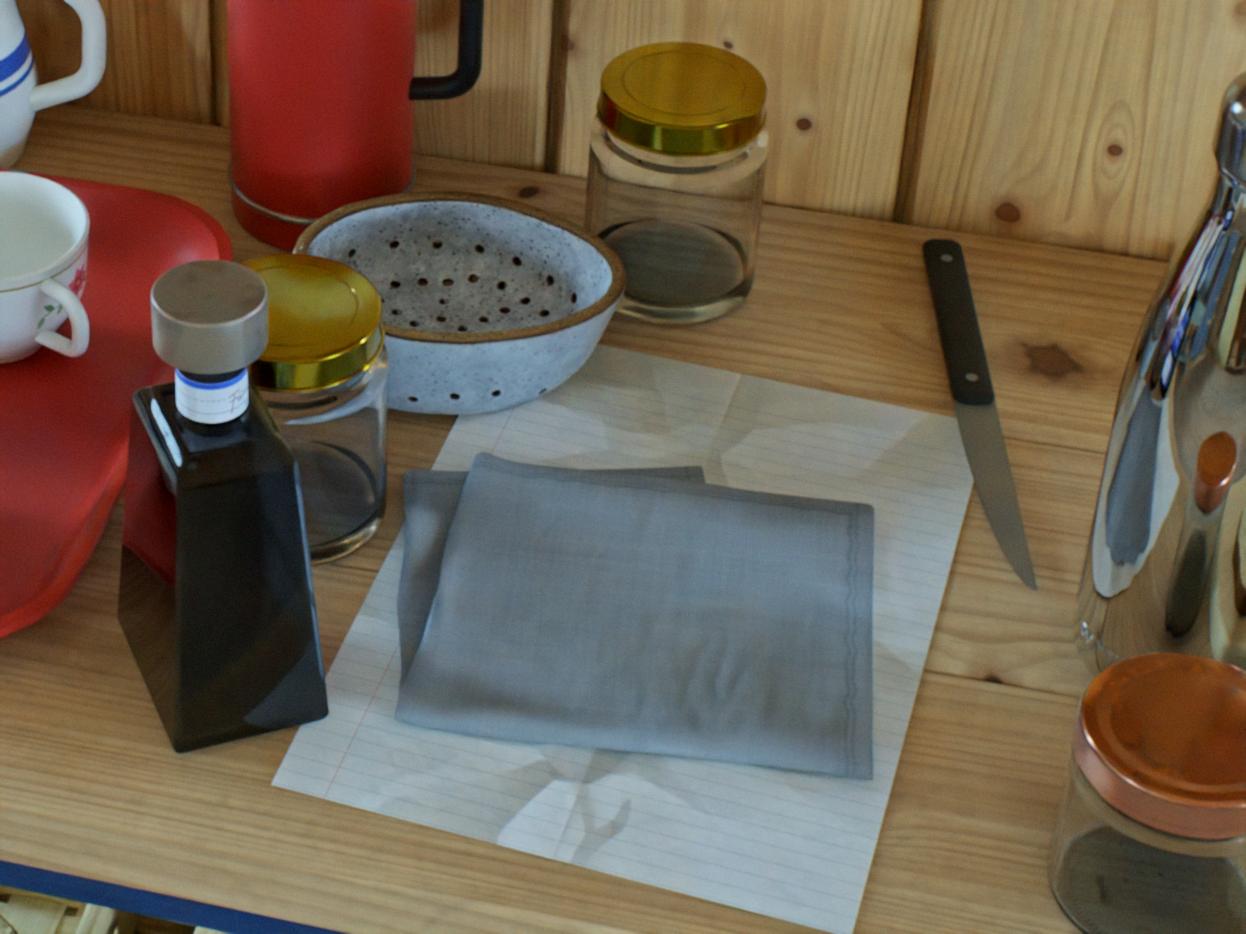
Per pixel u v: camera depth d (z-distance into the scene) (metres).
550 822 1.024
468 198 1.262
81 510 1.163
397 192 1.314
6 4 1.334
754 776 1.041
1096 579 1.051
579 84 1.339
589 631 1.099
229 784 1.043
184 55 1.397
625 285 1.208
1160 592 1.025
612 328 1.265
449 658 1.083
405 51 1.275
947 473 1.179
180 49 1.395
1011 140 1.292
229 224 1.337
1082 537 1.146
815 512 1.156
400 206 1.264
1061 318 1.266
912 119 1.312
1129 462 1.013
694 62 1.248
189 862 1.025
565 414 1.215
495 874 1.005
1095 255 1.305
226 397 0.999
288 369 1.080
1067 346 1.249
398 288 1.281
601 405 1.220
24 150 1.385
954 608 1.113
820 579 1.122
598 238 1.233
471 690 1.071
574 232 1.238
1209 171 1.273
